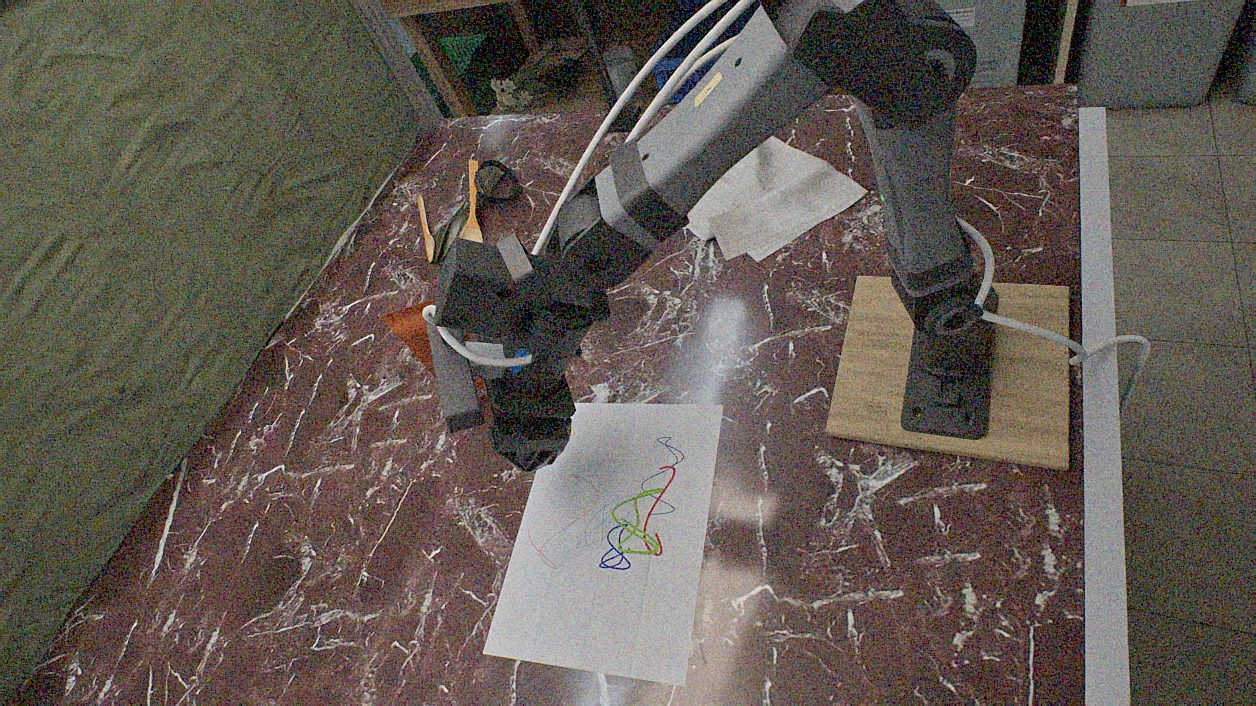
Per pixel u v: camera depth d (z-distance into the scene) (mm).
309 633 781
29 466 856
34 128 827
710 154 473
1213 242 1599
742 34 464
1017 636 576
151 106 944
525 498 803
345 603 791
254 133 1087
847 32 410
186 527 938
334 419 978
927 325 631
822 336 815
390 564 804
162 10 945
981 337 651
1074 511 620
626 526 743
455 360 606
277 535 881
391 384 986
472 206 1137
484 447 867
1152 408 1418
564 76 2439
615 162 526
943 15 428
